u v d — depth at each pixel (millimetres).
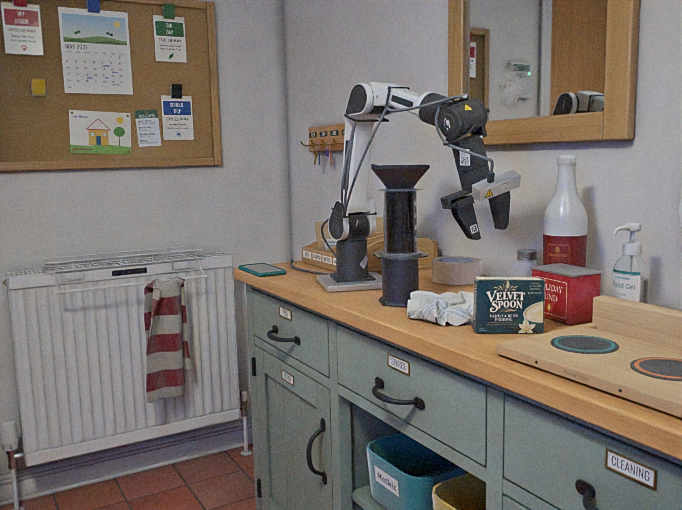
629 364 850
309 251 1828
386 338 1162
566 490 863
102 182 2204
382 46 1914
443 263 1498
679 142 1157
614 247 1293
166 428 2273
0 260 2079
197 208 2375
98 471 2293
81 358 2110
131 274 2153
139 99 2216
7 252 2086
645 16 1191
